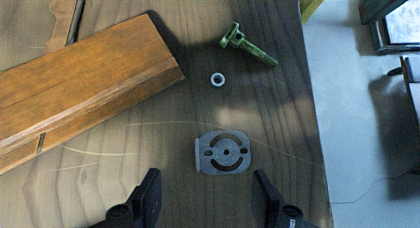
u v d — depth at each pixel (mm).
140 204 111
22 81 201
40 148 192
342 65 1262
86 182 209
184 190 219
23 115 191
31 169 205
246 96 244
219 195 222
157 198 139
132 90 211
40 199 201
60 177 206
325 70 1242
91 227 100
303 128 246
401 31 1232
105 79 205
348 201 1128
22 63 219
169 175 219
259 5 266
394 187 1174
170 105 231
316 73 1231
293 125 245
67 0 228
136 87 212
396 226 1139
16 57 220
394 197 1165
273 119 244
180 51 243
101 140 217
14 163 187
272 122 243
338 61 1263
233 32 237
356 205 1130
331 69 1248
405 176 1194
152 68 212
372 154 1191
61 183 206
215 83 233
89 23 235
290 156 239
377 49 1252
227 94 242
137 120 224
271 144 238
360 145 1191
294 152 240
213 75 235
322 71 1238
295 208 111
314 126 249
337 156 1163
